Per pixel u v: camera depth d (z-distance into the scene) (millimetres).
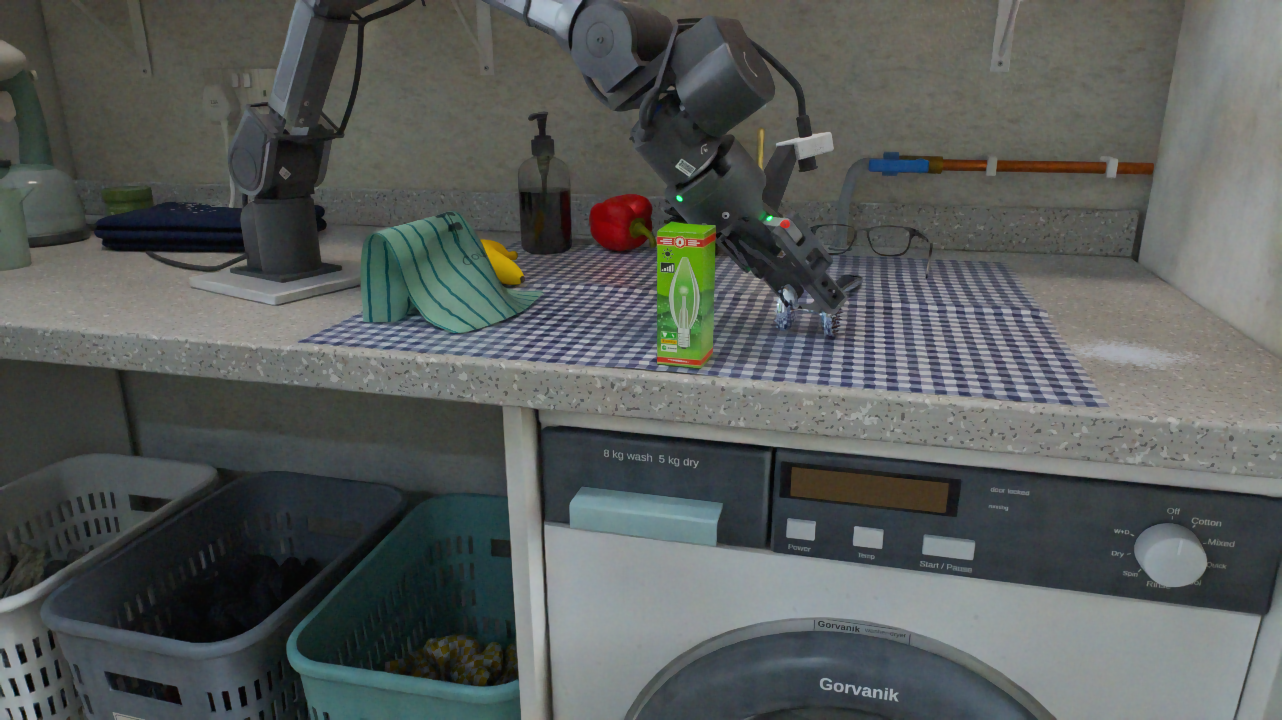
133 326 804
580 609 815
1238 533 636
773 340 749
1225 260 827
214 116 1320
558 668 844
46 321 822
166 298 909
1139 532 654
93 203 1485
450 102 1282
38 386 1434
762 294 894
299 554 1446
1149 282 962
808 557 738
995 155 1116
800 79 1147
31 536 1442
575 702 852
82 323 815
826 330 738
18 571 1232
